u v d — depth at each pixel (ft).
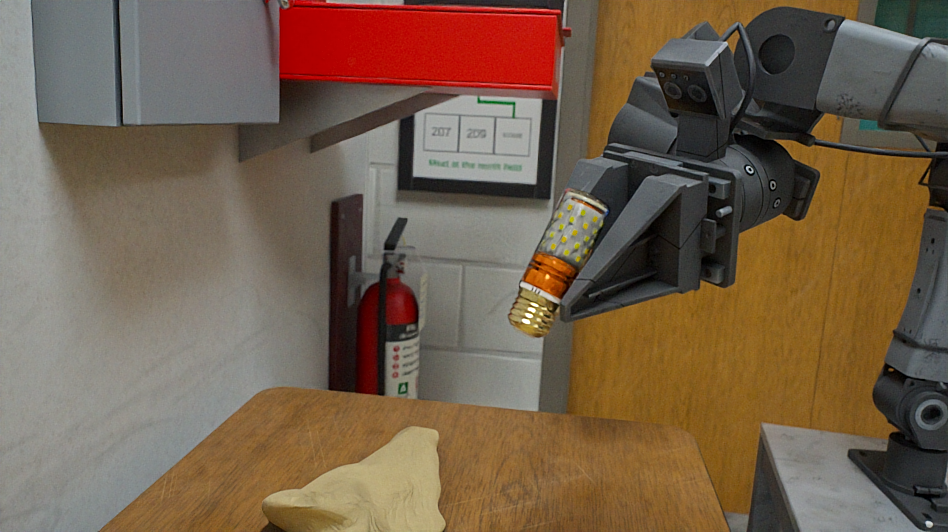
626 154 1.539
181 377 2.919
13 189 1.959
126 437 2.569
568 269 1.362
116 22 1.961
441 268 5.435
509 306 5.414
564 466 2.762
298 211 4.066
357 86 3.149
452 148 5.230
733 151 1.582
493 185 5.191
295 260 4.076
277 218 3.775
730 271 1.453
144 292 2.614
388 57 2.920
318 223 4.412
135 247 2.538
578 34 4.996
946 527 2.686
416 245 5.432
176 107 2.164
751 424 5.680
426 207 5.371
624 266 1.427
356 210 4.993
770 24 1.516
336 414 3.127
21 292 2.016
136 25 1.943
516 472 2.697
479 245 5.366
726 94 1.452
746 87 1.566
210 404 3.185
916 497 2.879
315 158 4.275
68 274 2.203
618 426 3.148
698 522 2.419
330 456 2.749
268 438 2.871
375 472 2.447
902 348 2.886
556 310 1.377
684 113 1.539
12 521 2.046
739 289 5.516
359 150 5.159
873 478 3.051
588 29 4.982
